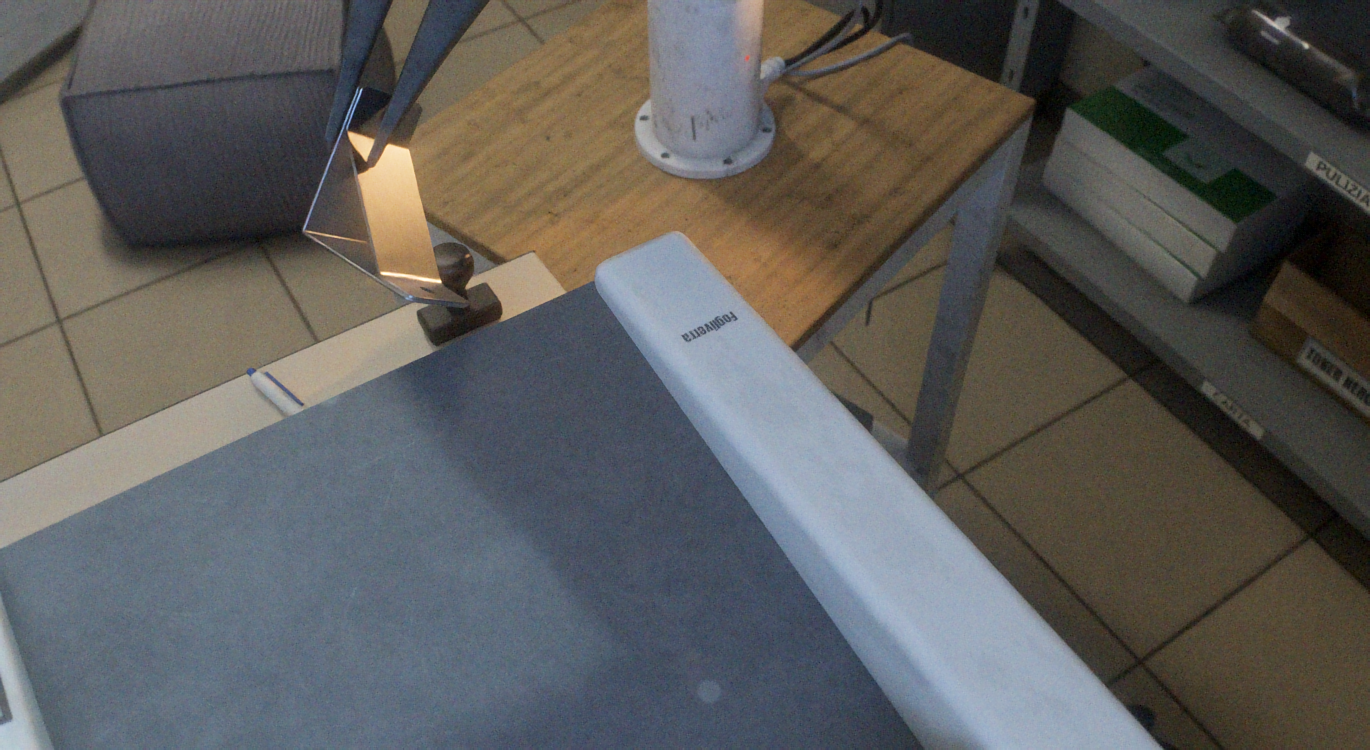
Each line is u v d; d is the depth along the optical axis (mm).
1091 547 1563
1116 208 1699
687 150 1017
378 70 1938
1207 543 1564
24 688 414
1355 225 1691
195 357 1802
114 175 1810
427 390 507
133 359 1801
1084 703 396
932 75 1110
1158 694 1426
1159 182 1610
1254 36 1355
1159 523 1585
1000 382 1749
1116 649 1466
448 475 485
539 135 1060
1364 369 1460
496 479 485
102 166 1801
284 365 799
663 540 475
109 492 733
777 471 460
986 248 1184
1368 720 1393
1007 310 1843
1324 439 1497
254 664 437
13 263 1944
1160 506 1603
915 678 416
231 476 479
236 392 784
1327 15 1450
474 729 429
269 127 1789
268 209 1888
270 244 1963
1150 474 1638
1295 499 1606
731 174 1019
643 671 444
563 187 1014
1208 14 1448
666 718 435
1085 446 1670
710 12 915
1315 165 1288
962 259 1211
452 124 1071
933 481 1500
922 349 1793
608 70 1122
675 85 974
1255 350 1596
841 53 1135
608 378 516
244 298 1882
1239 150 1628
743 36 943
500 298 838
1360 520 1432
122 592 449
